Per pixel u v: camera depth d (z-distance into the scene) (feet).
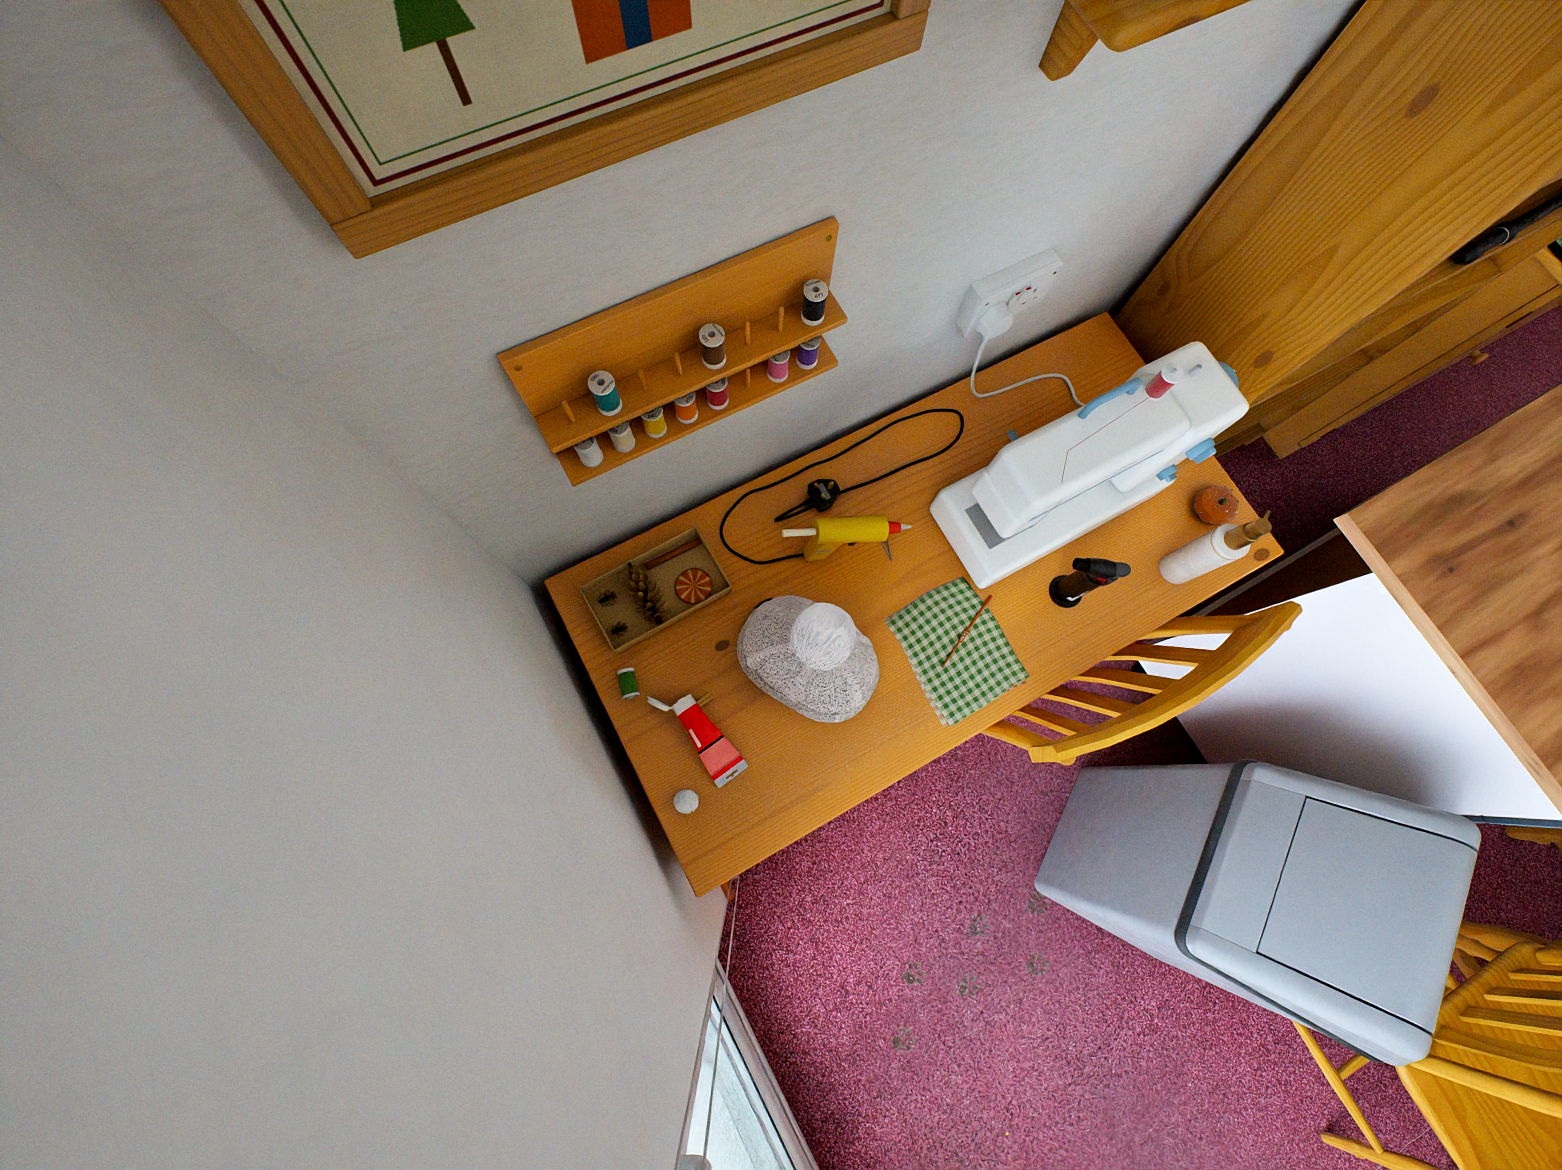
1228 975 3.604
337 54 1.195
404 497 2.262
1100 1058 5.325
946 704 3.516
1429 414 7.027
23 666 0.684
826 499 3.674
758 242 2.204
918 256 2.744
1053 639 3.643
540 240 1.783
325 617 1.334
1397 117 2.649
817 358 2.792
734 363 2.448
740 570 3.637
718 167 1.861
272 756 0.978
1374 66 2.640
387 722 1.364
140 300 1.259
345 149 1.334
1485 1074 3.621
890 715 3.488
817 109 1.854
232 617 1.050
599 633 3.506
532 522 3.101
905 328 3.237
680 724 3.414
